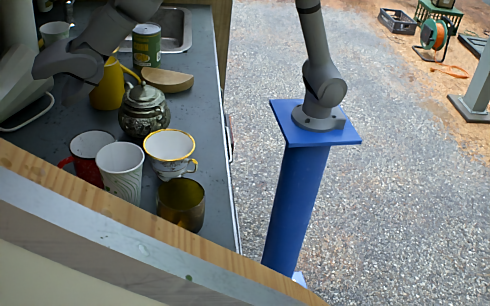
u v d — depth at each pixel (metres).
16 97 0.862
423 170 2.426
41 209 0.155
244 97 2.801
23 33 0.970
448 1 4.138
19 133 0.874
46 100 0.980
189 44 1.280
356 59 3.480
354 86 3.107
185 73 1.147
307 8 0.774
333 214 2.070
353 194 2.198
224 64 1.743
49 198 0.161
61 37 1.042
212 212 0.771
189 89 1.086
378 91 3.097
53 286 0.182
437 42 3.586
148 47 1.085
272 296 0.221
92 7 1.453
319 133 0.934
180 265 0.189
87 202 0.184
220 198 0.801
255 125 2.570
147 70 1.083
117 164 0.740
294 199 1.065
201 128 0.963
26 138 0.864
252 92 2.862
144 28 1.088
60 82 1.048
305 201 1.071
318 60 0.855
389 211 2.129
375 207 2.141
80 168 0.740
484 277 1.850
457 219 2.136
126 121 0.861
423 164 2.471
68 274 0.178
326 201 2.135
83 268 0.174
